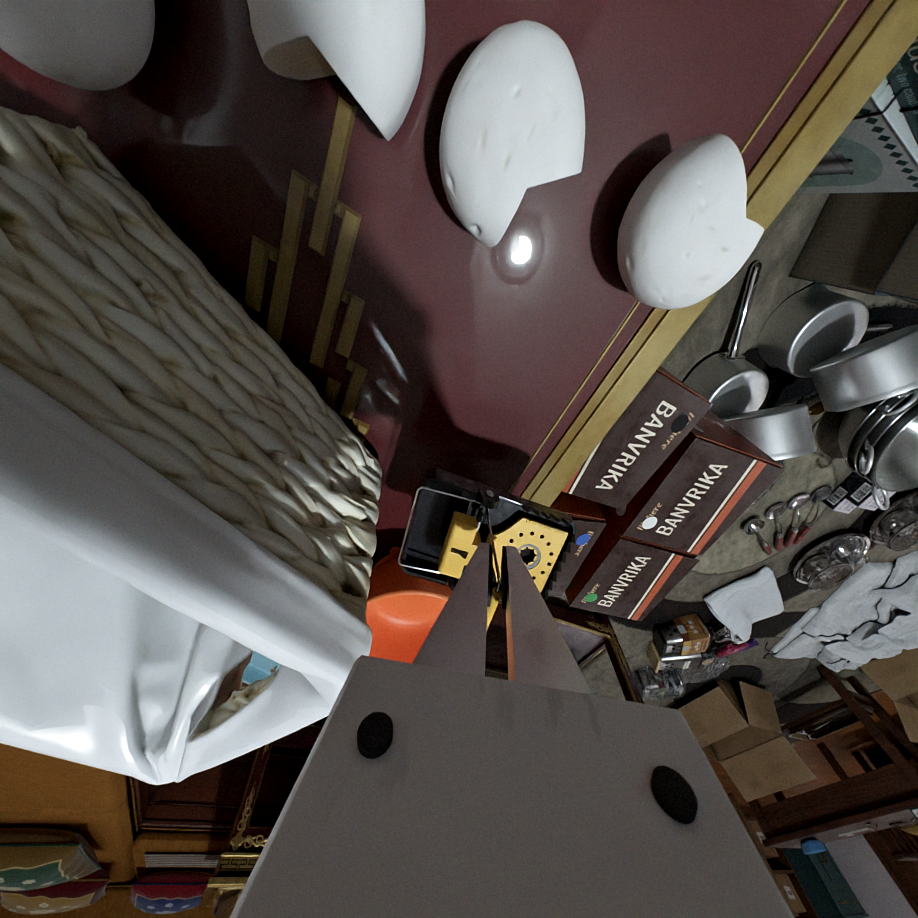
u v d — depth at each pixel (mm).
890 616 1577
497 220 142
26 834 1127
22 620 152
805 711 2360
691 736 58
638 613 693
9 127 115
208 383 142
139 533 93
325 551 158
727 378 803
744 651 1798
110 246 130
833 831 1763
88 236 126
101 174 143
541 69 118
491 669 1467
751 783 2005
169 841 1537
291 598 127
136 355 121
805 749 2891
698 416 447
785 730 2050
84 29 112
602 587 642
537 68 118
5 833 1113
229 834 1646
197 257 167
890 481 939
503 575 149
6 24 106
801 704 2281
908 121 394
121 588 179
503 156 129
